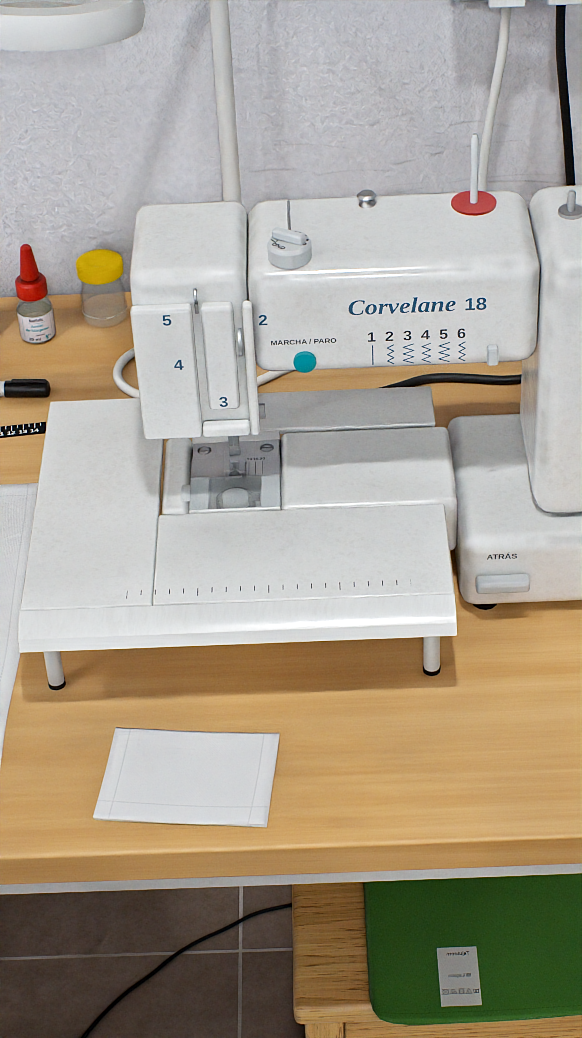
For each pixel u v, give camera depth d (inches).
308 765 53.60
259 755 53.84
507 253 52.00
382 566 54.65
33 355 69.63
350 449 58.87
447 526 57.37
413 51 66.87
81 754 54.28
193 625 53.43
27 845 51.77
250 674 56.48
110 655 57.35
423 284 51.98
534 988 61.52
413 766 53.40
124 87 67.60
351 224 53.47
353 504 56.92
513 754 53.59
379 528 55.94
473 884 64.92
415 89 67.78
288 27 66.26
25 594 54.37
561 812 51.87
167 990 84.06
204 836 51.76
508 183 70.17
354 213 53.92
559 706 54.94
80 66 67.08
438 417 65.74
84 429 60.24
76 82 67.46
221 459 58.75
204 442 59.47
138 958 85.46
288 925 86.54
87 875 51.98
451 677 56.03
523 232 52.88
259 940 85.96
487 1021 60.89
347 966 62.81
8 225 71.03
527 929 63.25
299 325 52.76
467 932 63.40
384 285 51.99
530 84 67.70
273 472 58.14
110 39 50.08
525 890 64.51
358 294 52.15
